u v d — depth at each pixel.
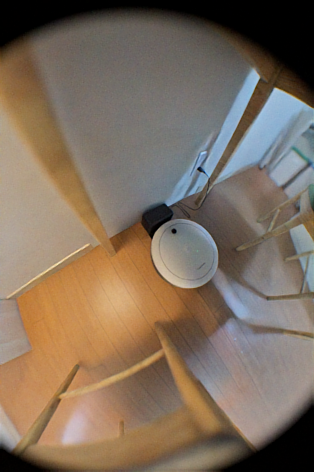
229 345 0.340
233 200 0.652
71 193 0.152
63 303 0.438
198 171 0.449
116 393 0.287
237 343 0.338
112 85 0.094
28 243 0.270
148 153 0.260
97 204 0.327
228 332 0.365
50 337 0.376
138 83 0.102
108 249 0.420
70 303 0.439
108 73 0.075
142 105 0.142
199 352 0.346
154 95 0.129
